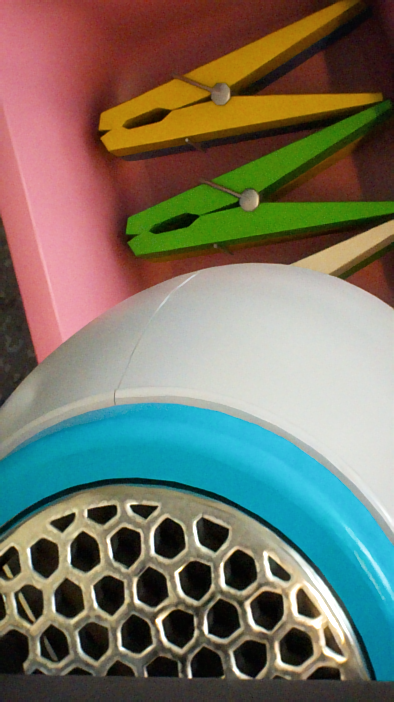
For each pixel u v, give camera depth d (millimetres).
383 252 523
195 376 154
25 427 154
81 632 146
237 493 143
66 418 153
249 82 526
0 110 501
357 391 160
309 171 525
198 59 545
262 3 537
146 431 144
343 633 142
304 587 142
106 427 145
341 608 143
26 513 147
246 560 172
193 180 544
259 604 172
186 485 144
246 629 141
